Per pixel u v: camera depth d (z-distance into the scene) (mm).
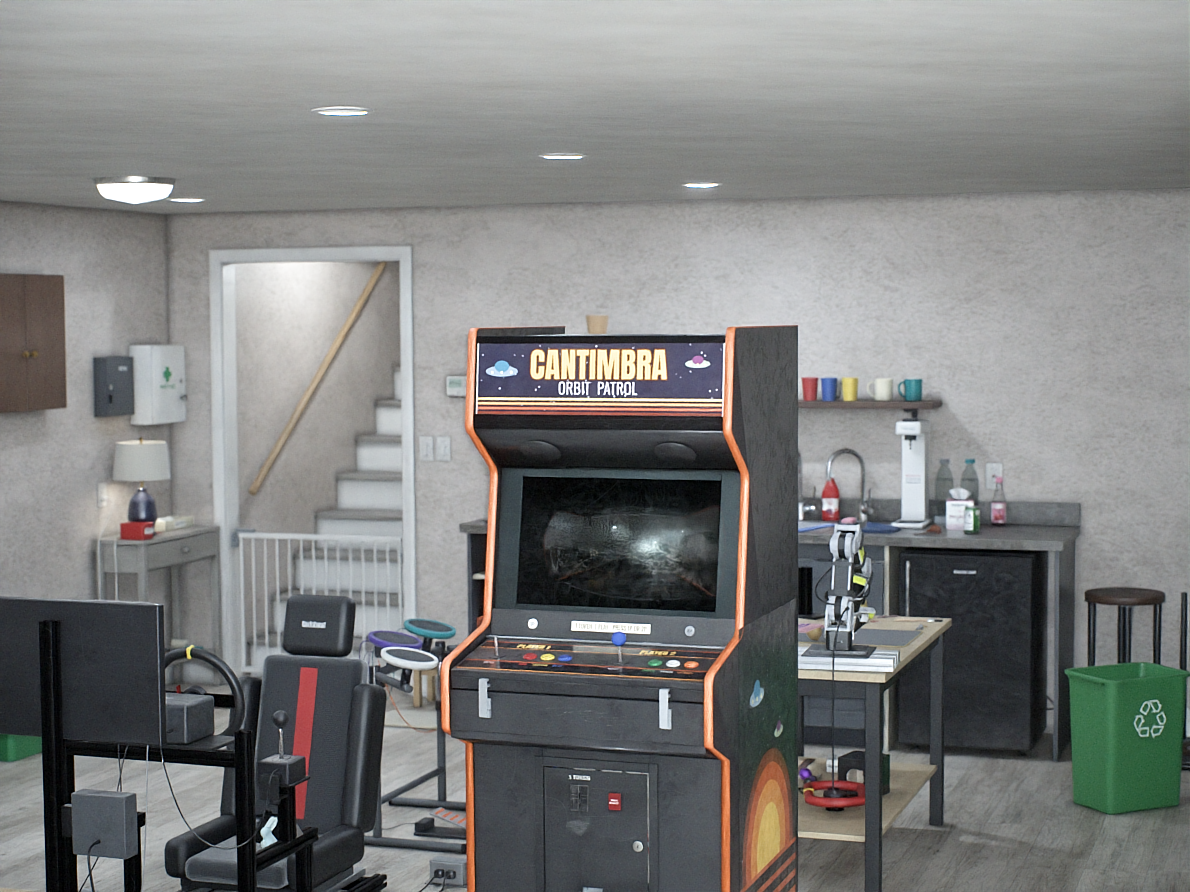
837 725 8643
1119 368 8754
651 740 4671
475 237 9694
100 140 5975
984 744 8442
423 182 7985
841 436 9172
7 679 5328
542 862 4927
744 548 4865
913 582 8498
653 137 6031
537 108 5163
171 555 9779
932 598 8476
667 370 4788
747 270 9268
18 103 4926
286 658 6660
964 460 8997
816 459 9217
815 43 3951
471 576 9182
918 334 9030
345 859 6310
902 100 5018
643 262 9428
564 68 4329
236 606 10330
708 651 4828
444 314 9771
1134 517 8771
